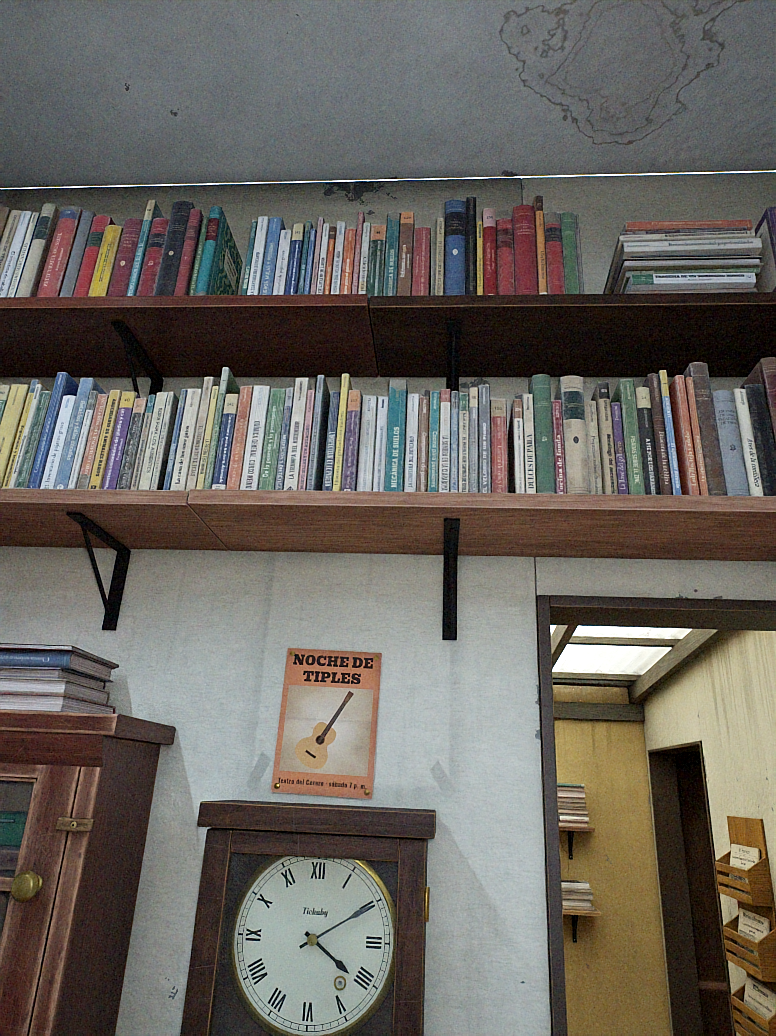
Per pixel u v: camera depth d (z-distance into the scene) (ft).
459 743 3.712
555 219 4.127
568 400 3.680
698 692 12.049
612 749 15.166
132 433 3.748
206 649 3.996
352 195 5.225
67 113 4.849
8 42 4.393
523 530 3.633
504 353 4.254
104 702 3.772
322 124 4.844
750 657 10.026
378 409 3.776
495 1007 3.262
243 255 5.077
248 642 3.995
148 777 3.647
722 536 3.589
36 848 3.019
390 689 3.842
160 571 4.195
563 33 4.193
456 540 3.773
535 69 4.409
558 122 4.751
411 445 3.644
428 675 3.857
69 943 2.893
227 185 5.349
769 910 9.248
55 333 4.260
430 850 3.529
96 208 5.351
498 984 3.295
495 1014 3.252
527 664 3.843
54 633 4.094
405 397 3.731
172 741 3.789
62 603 4.160
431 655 3.897
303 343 4.247
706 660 11.704
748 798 10.023
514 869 3.472
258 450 3.656
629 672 14.967
